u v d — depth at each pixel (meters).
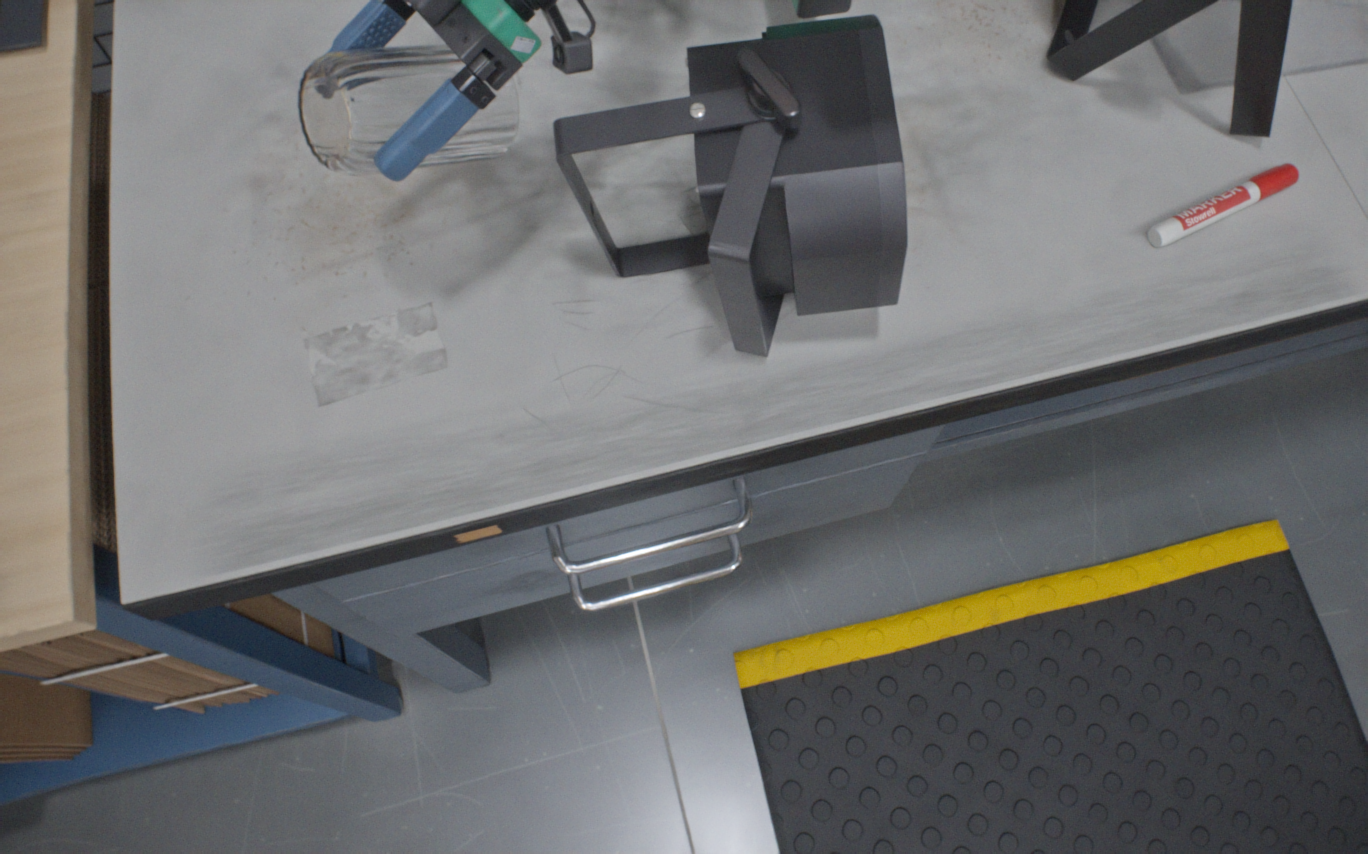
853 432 0.667
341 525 0.608
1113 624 1.524
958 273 0.718
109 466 0.904
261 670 0.926
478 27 0.491
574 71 0.570
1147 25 0.722
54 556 0.583
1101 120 0.787
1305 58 0.834
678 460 0.643
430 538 0.616
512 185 0.717
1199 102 0.803
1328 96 0.819
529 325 0.673
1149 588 1.552
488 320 0.672
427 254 0.689
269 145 0.715
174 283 0.664
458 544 0.643
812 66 0.551
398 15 0.534
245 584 0.597
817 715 1.434
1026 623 1.514
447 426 0.640
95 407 0.925
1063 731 1.453
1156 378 1.444
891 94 0.543
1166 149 0.780
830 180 0.532
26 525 0.589
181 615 0.758
